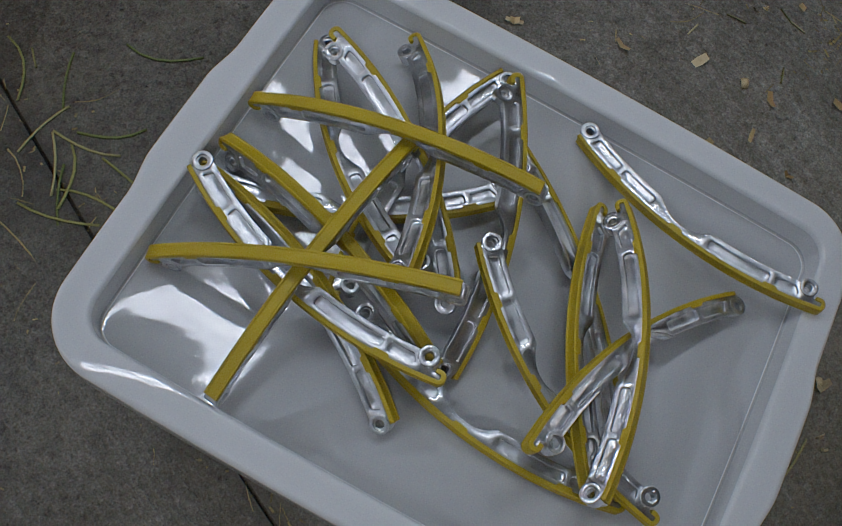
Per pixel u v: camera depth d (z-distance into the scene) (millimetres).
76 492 725
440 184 581
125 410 754
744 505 563
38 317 768
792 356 603
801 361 603
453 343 586
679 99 939
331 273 527
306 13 644
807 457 827
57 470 729
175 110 852
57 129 828
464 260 624
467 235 631
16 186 804
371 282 525
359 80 612
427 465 570
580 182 653
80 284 549
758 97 956
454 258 586
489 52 650
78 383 755
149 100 851
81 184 814
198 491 741
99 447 740
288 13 635
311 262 522
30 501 717
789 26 997
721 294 619
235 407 562
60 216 801
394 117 607
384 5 661
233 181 584
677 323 598
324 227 548
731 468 589
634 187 640
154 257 570
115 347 563
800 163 936
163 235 592
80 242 796
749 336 631
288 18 633
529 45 654
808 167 935
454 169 644
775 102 957
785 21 998
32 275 780
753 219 659
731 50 972
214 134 600
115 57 861
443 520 558
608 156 648
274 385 573
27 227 793
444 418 569
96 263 555
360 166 635
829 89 975
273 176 582
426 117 613
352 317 551
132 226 567
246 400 565
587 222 625
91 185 815
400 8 656
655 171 662
